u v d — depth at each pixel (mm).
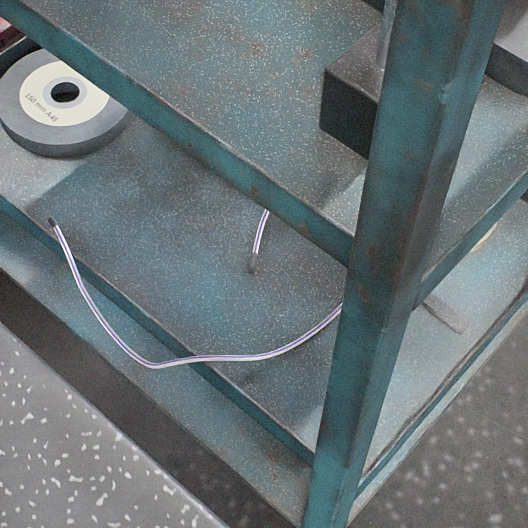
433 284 542
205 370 851
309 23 669
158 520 135
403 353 887
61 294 981
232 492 1014
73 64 634
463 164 601
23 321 1122
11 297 1140
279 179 590
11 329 1116
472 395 1086
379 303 493
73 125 1004
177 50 650
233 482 1020
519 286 932
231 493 1013
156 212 969
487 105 630
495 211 557
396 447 817
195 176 996
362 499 869
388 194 425
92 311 971
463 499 1017
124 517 135
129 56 645
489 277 937
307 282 927
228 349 883
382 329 509
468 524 1002
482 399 1084
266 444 896
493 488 1025
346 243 540
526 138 615
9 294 1142
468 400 1082
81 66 628
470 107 389
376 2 667
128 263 933
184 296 914
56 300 977
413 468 1035
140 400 1070
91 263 932
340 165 598
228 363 875
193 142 588
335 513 761
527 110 629
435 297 908
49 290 983
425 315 910
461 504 1014
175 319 899
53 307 972
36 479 138
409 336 897
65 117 1009
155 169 1000
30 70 1046
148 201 976
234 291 919
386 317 498
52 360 1095
